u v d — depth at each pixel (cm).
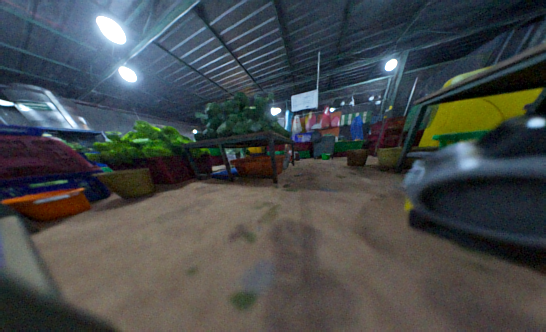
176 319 20.0
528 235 21.3
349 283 23.4
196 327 18.9
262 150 314.4
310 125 306.8
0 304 11.0
